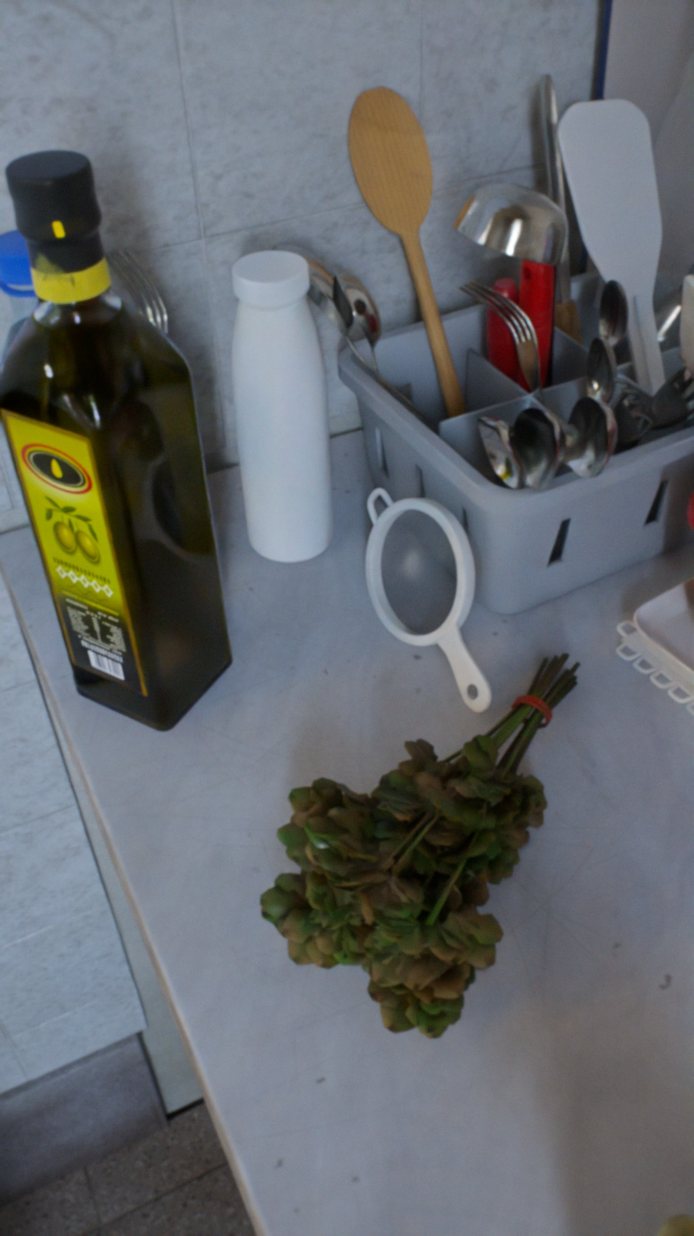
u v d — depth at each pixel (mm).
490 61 671
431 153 691
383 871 458
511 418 659
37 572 687
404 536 704
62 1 547
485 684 581
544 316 632
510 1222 401
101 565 511
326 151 659
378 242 714
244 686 608
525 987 469
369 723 585
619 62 701
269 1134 426
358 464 766
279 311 578
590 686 601
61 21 552
